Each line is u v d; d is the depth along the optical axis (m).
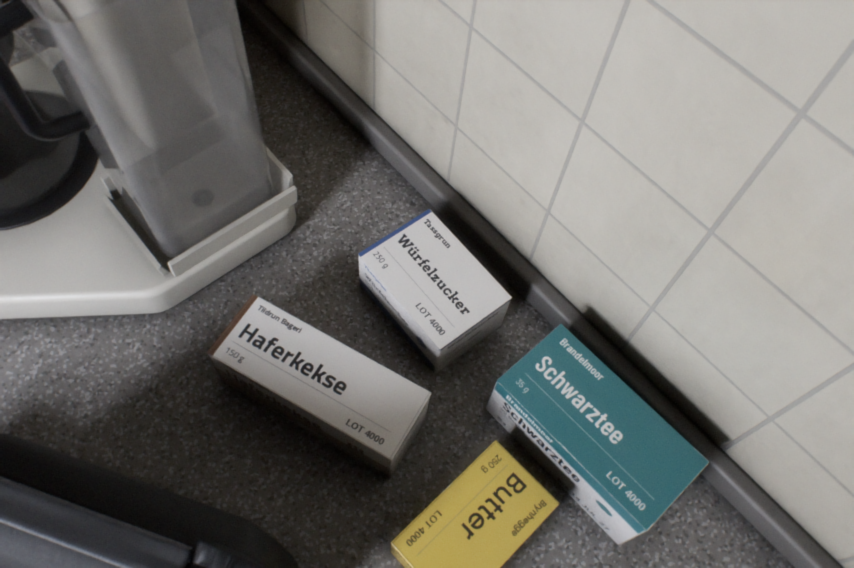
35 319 0.576
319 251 0.621
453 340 0.536
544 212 0.537
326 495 0.526
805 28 0.301
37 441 0.531
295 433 0.546
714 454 0.529
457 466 0.541
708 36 0.340
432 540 0.479
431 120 0.591
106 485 0.397
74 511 0.378
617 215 0.471
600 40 0.395
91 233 0.568
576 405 0.504
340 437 0.508
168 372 0.562
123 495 0.394
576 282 0.559
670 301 0.479
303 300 0.598
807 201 0.350
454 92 0.540
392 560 0.507
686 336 0.488
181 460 0.531
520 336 0.595
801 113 0.325
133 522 0.383
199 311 0.588
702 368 0.494
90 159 0.598
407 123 0.627
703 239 0.421
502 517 0.489
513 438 0.554
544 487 0.538
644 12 0.361
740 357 0.456
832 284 0.366
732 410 0.495
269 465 0.533
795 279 0.384
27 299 0.541
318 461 0.537
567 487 0.530
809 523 0.500
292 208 0.598
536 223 0.555
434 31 0.515
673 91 0.375
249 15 0.725
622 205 0.461
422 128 0.611
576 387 0.510
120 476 0.408
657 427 0.500
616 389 0.512
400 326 0.579
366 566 0.504
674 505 0.537
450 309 0.547
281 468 0.533
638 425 0.500
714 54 0.343
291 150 0.670
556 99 0.452
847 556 0.488
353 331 0.588
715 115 0.363
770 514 0.510
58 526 0.374
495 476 0.501
